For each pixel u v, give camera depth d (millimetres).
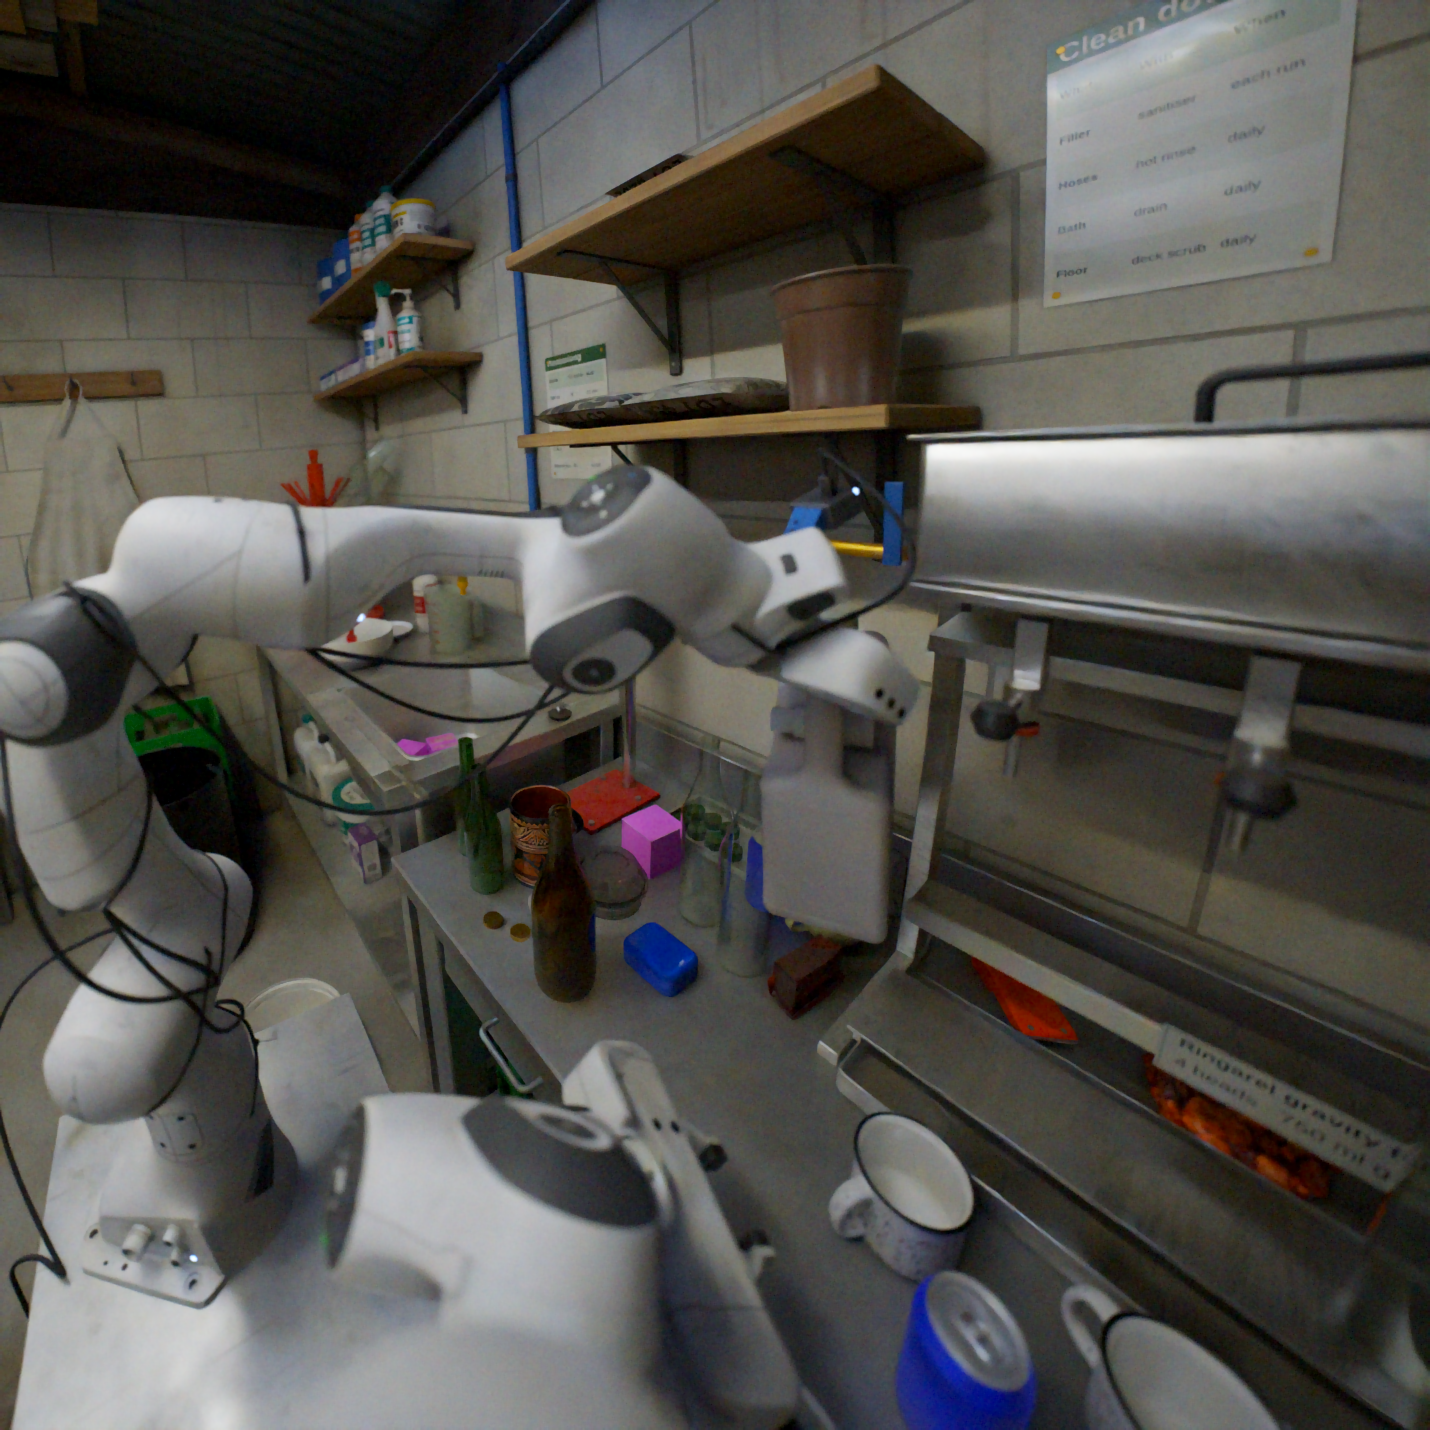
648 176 727
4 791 338
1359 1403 291
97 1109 363
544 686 1442
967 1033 528
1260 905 491
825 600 381
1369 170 388
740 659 419
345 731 1267
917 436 471
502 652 1715
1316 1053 448
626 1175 227
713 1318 267
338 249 1949
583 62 1123
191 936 478
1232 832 341
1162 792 552
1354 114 389
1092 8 507
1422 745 285
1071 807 625
